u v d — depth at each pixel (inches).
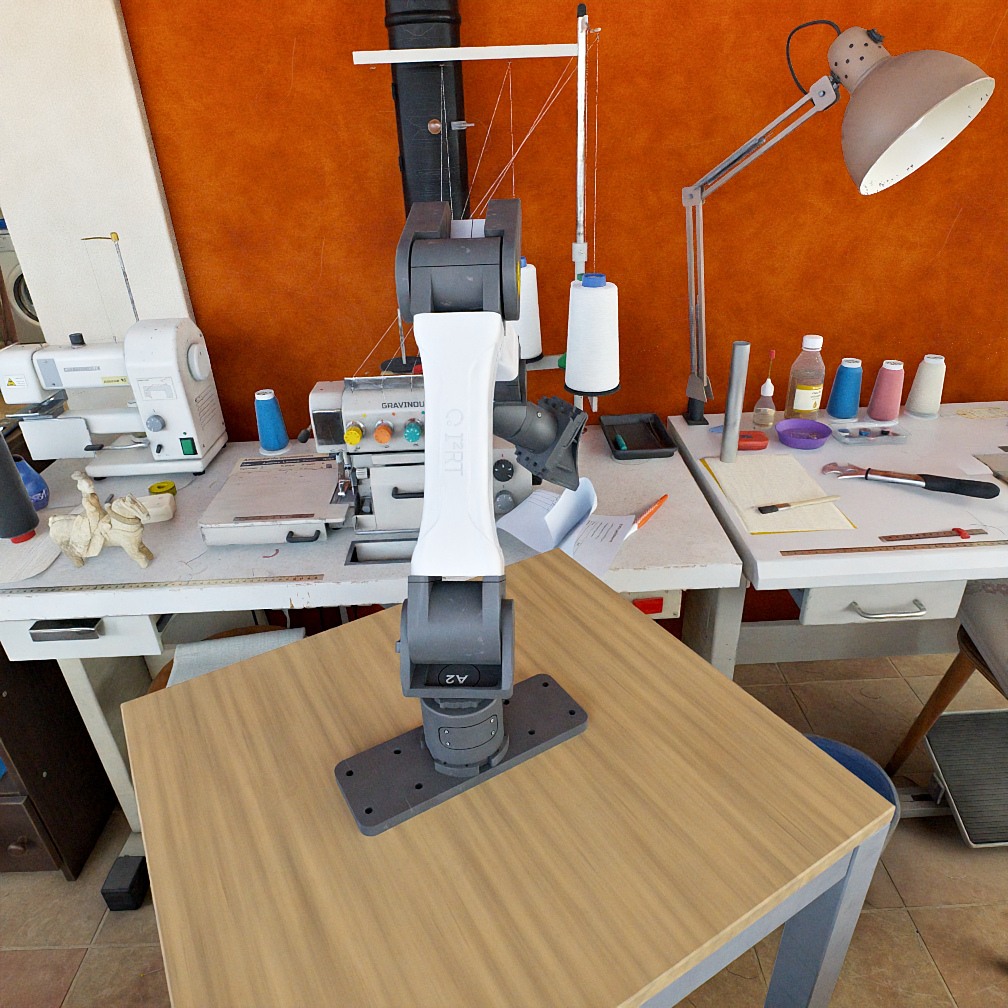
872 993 47.23
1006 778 57.56
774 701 71.18
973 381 62.88
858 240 56.98
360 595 39.25
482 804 20.91
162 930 17.91
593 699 24.49
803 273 58.13
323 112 51.87
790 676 74.20
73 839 56.82
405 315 21.67
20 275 180.53
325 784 21.77
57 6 47.40
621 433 54.85
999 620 47.39
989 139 53.64
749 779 21.28
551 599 29.65
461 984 16.52
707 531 41.87
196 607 39.39
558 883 18.64
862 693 71.60
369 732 23.57
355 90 51.26
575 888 18.50
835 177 54.72
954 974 48.00
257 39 49.62
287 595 39.14
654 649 26.63
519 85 51.35
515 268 20.65
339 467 45.18
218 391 61.75
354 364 60.90
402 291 21.04
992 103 52.48
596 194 54.95
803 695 71.72
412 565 20.54
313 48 49.96
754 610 74.34
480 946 17.28
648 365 61.54
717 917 17.66
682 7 49.30
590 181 54.50
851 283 58.59
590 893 18.36
